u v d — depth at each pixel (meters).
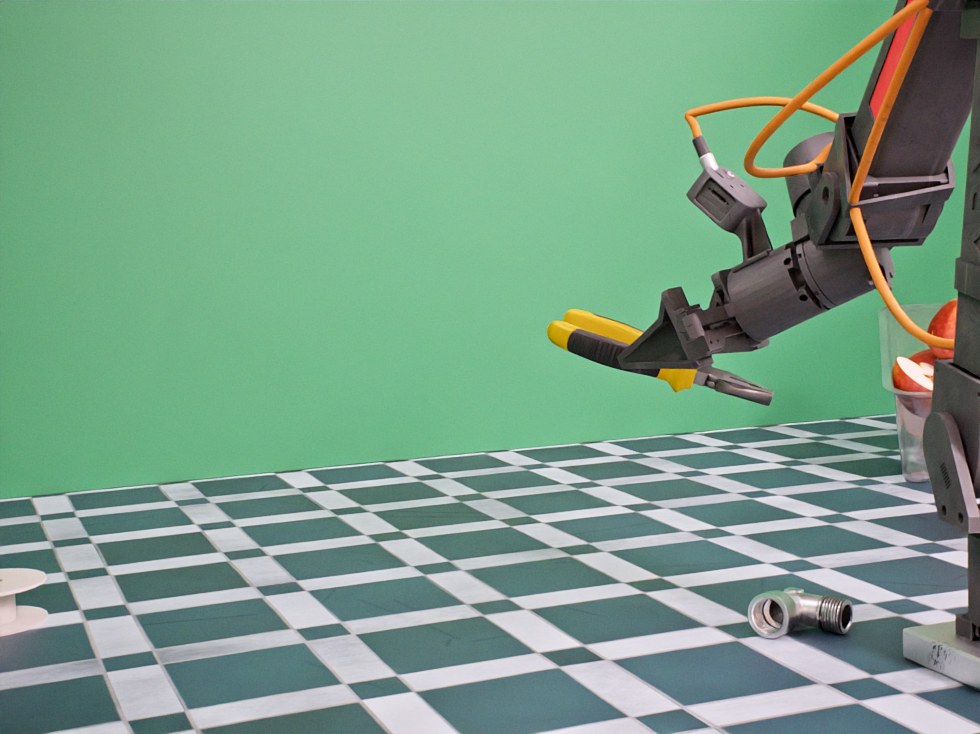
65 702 0.755
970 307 0.752
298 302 1.425
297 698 0.747
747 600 0.911
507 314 1.516
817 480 1.311
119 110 1.343
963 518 0.737
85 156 1.335
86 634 0.879
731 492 1.264
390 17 1.438
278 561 1.051
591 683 0.756
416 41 1.450
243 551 1.087
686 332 0.992
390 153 1.450
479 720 0.705
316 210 1.424
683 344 0.999
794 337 1.661
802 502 1.213
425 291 1.477
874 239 0.936
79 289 1.343
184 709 0.737
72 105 1.327
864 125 0.891
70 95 1.326
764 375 1.649
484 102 1.485
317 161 1.421
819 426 1.641
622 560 1.023
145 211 1.360
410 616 0.893
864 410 1.708
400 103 1.449
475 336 1.503
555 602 0.916
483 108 1.485
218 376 1.400
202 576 1.013
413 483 1.348
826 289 0.988
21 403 1.332
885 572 0.974
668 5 1.559
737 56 1.598
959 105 0.848
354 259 1.444
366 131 1.438
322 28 1.412
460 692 0.747
